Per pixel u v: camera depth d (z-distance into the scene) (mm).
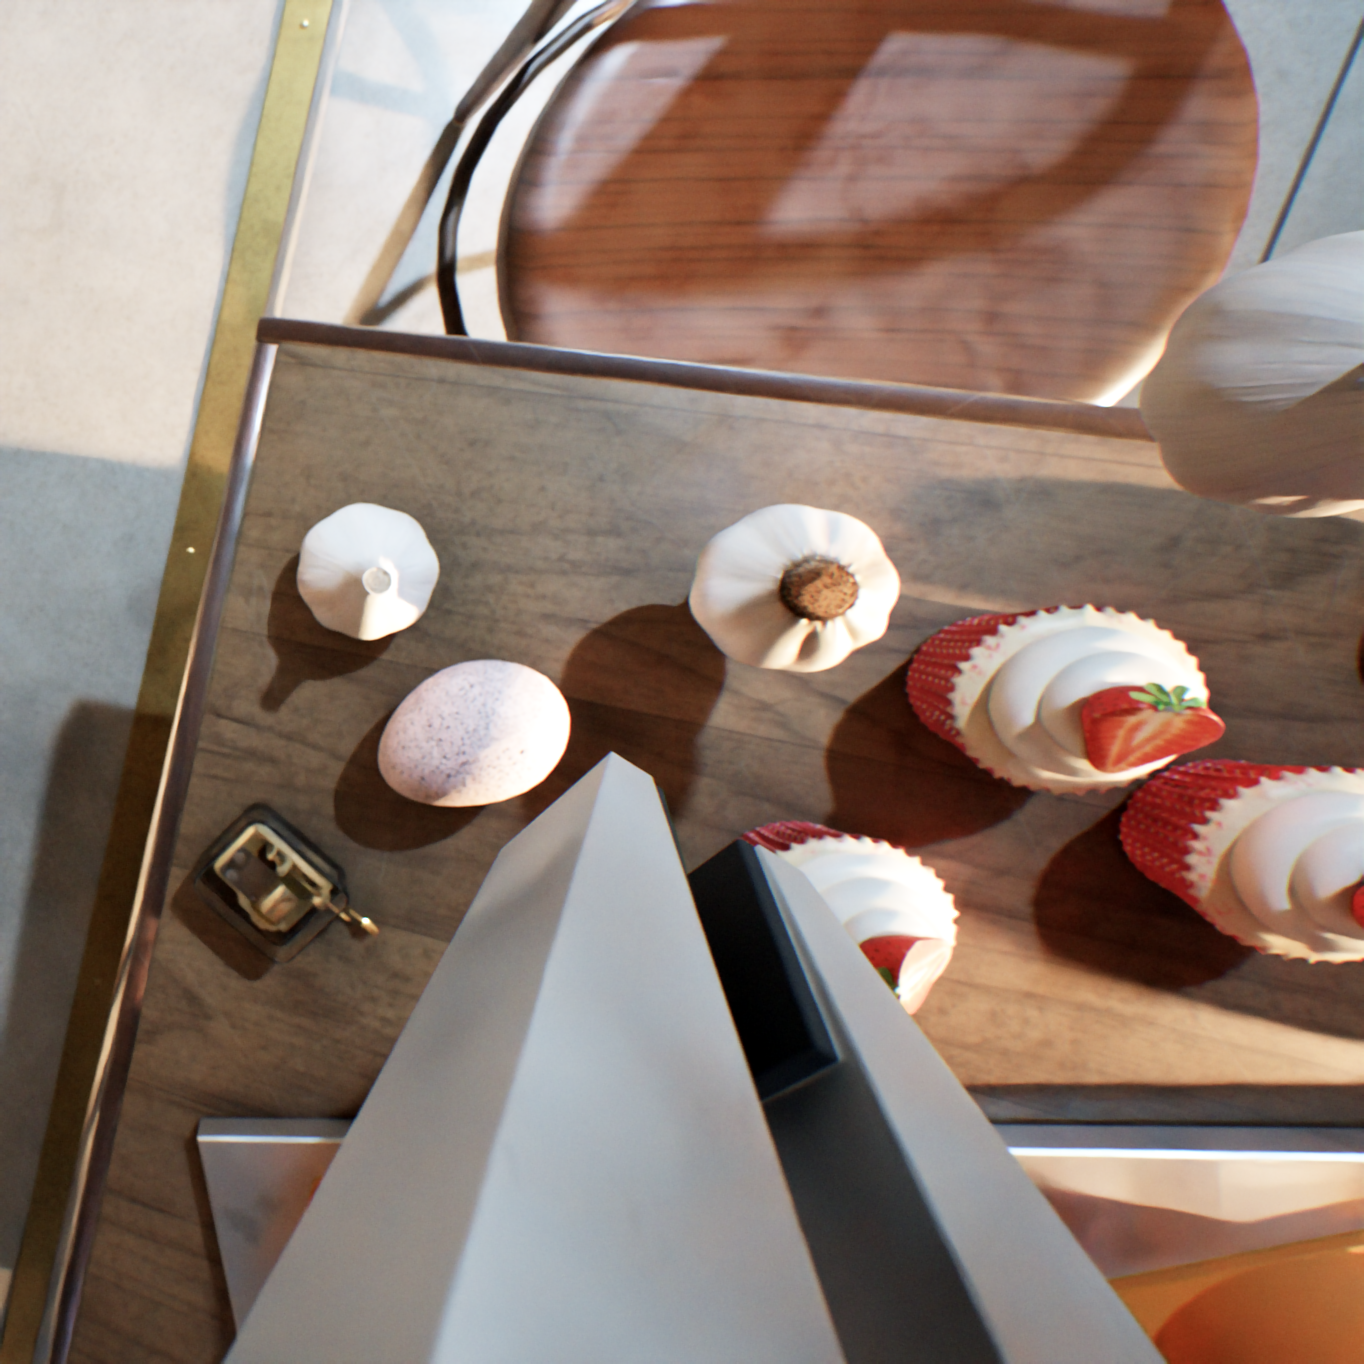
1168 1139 334
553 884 76
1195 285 511
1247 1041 330
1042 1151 341
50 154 785
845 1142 65
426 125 1014
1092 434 321
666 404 359
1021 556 331
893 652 347
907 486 339
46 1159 921
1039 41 521
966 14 530
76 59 768
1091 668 286
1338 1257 313
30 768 871
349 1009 432
